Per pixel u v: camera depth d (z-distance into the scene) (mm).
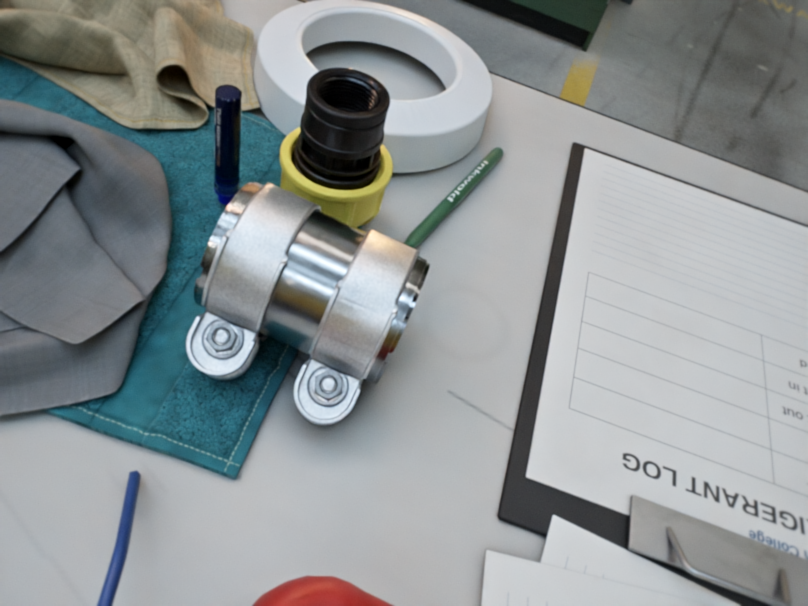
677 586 330
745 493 371
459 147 490
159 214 387
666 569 335
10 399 319
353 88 383
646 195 519
